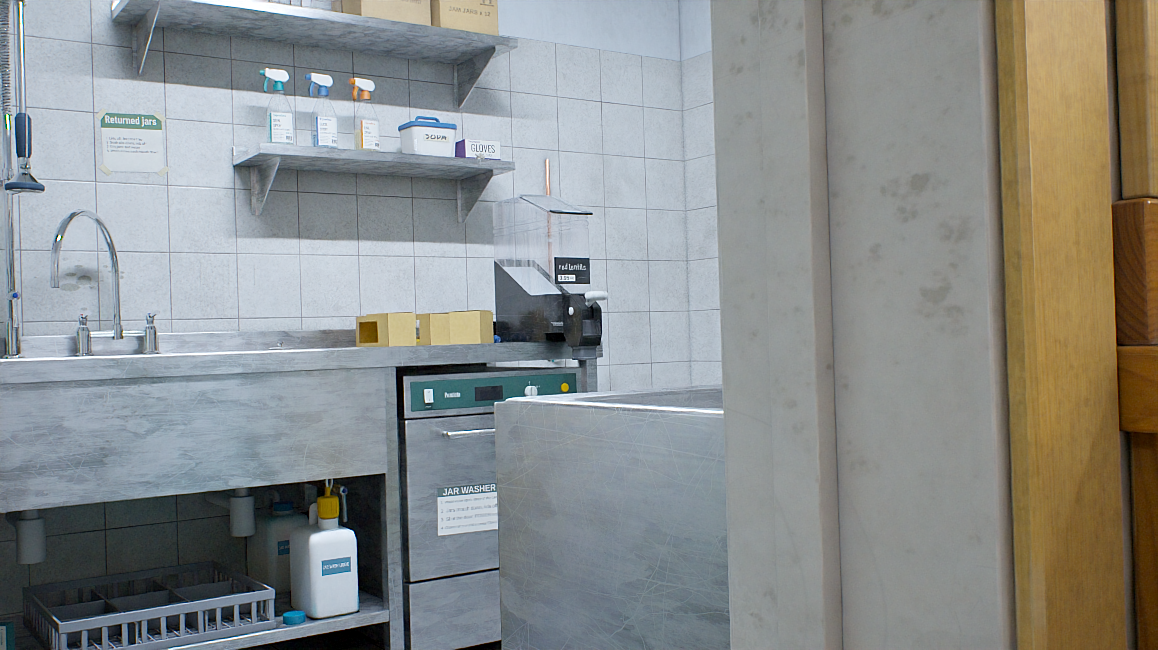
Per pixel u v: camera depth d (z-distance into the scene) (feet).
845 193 1.546
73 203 10.328
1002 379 1.369
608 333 13.750
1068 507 1.368
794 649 1.592
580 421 2.554
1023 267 1.342
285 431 9.092
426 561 9.838
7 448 7.942
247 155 10.770
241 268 11.197
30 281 10.108
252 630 9.017
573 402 2.604
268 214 11.367
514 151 13.044
